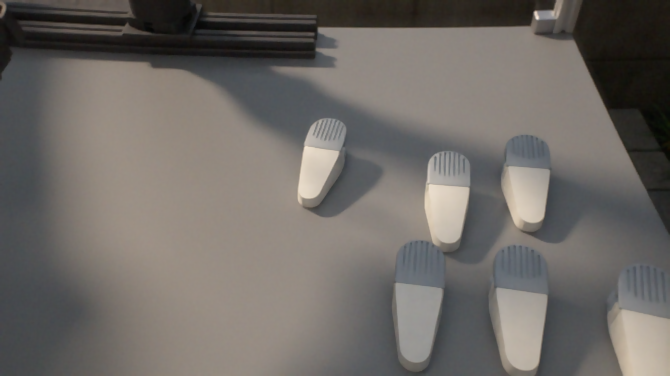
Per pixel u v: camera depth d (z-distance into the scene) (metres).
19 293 0.428
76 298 0.423
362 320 0.405
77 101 0.596
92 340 0.399
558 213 0.476
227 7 1.739
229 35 0.653
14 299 0.424
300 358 0.385
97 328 0.405
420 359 0.370
